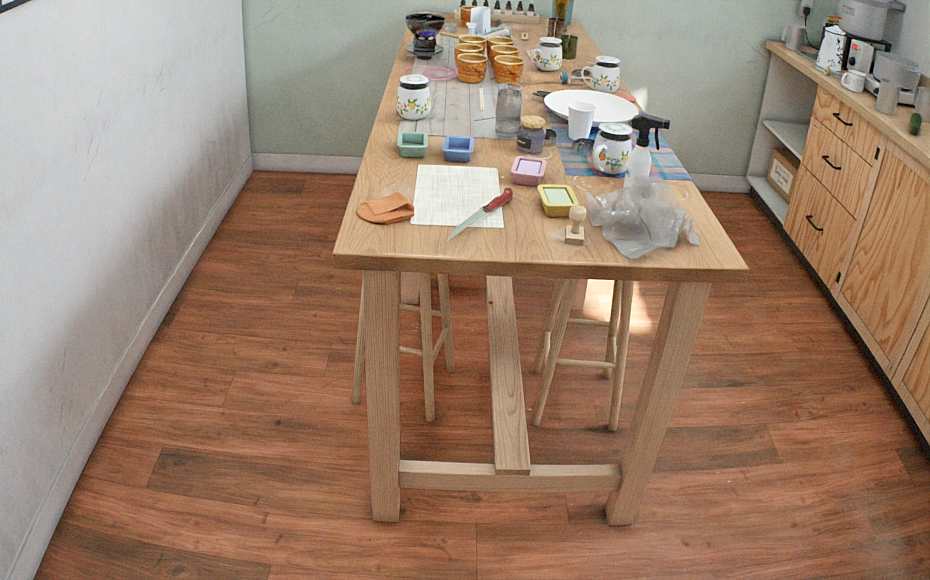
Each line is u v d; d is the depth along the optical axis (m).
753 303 2.703
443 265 1.279
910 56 2.778
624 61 3.361
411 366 2.320
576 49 2.563
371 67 3.413
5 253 1.432
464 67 2.190
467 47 2.385
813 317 2.609
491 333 2.130
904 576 1.432
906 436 1.944
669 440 2.019
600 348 2.437
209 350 2.326
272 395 2.149
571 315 2.615
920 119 2.145
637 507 1.687
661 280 1.285
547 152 1.744
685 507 1.773
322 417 2.076
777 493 1.791
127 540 1.563
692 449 1.980
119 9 1.970
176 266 2.617
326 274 2.805
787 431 2.028
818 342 2.456
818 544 1.596
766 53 3.303
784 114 3.420
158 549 1.556
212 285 2.687
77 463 1.728
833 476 1.827
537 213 1.446
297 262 2.875
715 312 2.645
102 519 1.610
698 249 1.333
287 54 3.387
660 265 1.275
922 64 2.679
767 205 3.421
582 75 2.213
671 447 1.992
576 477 1.646
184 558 1.545
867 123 2.354
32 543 1.404
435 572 1.586
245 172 3.519
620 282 2.052
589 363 1.977
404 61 2.451
